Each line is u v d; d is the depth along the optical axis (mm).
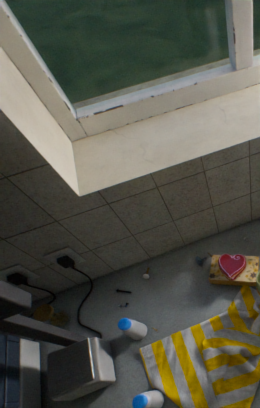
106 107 712
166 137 717
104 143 727
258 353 743
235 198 856
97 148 719
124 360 786
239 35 677
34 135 526
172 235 895
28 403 694
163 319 838
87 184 652
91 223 718
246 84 789
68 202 637
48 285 871
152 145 705
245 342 773
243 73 760
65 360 684
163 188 710
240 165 744
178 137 712
